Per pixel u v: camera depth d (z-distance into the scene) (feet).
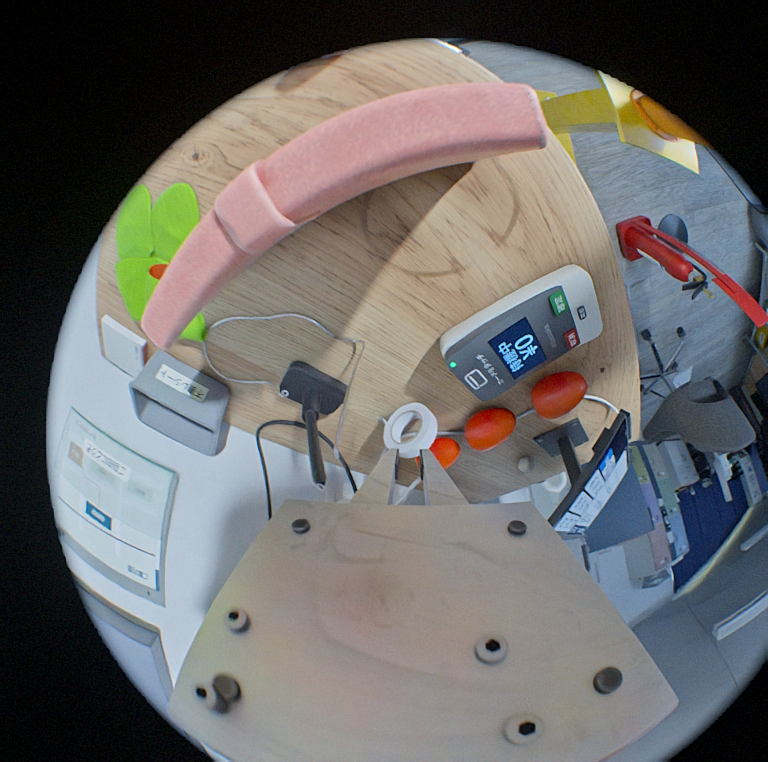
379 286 0.535
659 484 7.588
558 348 0.655
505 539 0.221
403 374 0.810
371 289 0.538
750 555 3.341
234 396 0.759
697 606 3.804
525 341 0.616
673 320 3.562
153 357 0.413
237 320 0.507
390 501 0.427
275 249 0.381
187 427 0.670
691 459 8.748
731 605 2.069
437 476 0.482
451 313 0.628
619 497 5.642
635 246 2.181
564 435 1.244
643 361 4.785
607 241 0.410
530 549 0.205
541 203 0.356
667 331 3.868
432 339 0.700
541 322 0.574
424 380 0.845
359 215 0.369
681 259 1.485
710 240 1.485
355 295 0.545
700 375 5.145
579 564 0.180
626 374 0.869
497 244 0.459
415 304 0.594
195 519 0.636
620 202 1.793
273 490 1.011
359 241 0.424
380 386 0.846
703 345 4.016
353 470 1.402
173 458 0.629
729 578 3.547
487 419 0.931
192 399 0.551
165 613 0.305
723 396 2.775
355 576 0.164
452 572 0.179
